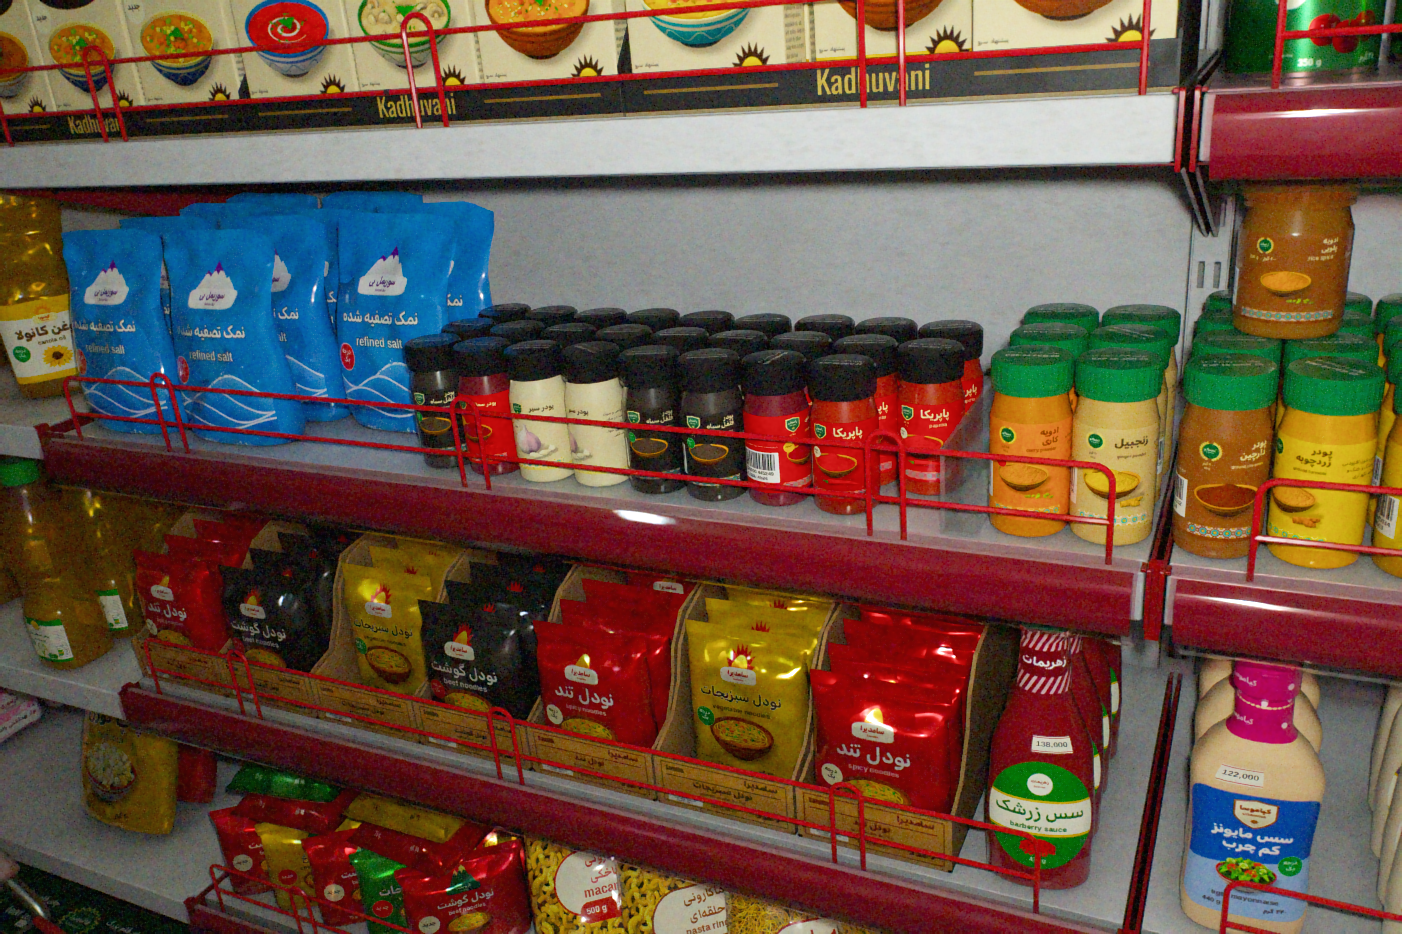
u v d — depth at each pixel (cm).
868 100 66.5
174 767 142.3
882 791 86.2
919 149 64.6
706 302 115.1
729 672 93.6
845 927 101.8
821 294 109.4
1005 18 62.3
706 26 69.5
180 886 134.7
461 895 118.7
